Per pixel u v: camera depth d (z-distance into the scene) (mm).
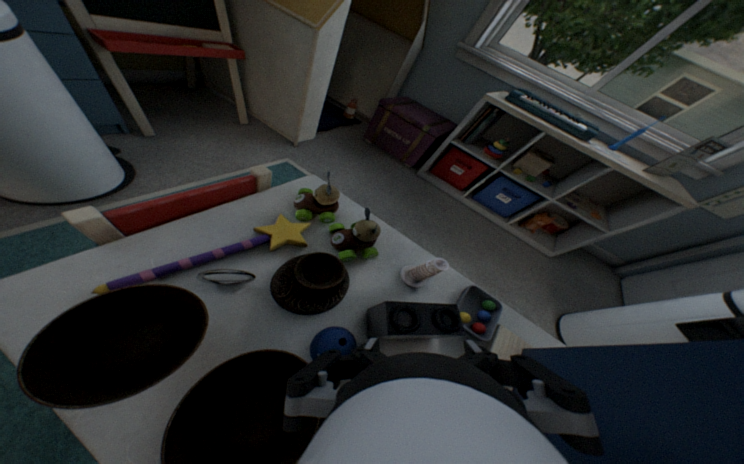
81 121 679
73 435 485
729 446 182
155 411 241
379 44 1579
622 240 1553
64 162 681
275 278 344
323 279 332
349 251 418
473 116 1255
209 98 1464
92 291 279
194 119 1284
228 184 435
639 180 1041
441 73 1532
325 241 450
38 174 666
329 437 56
